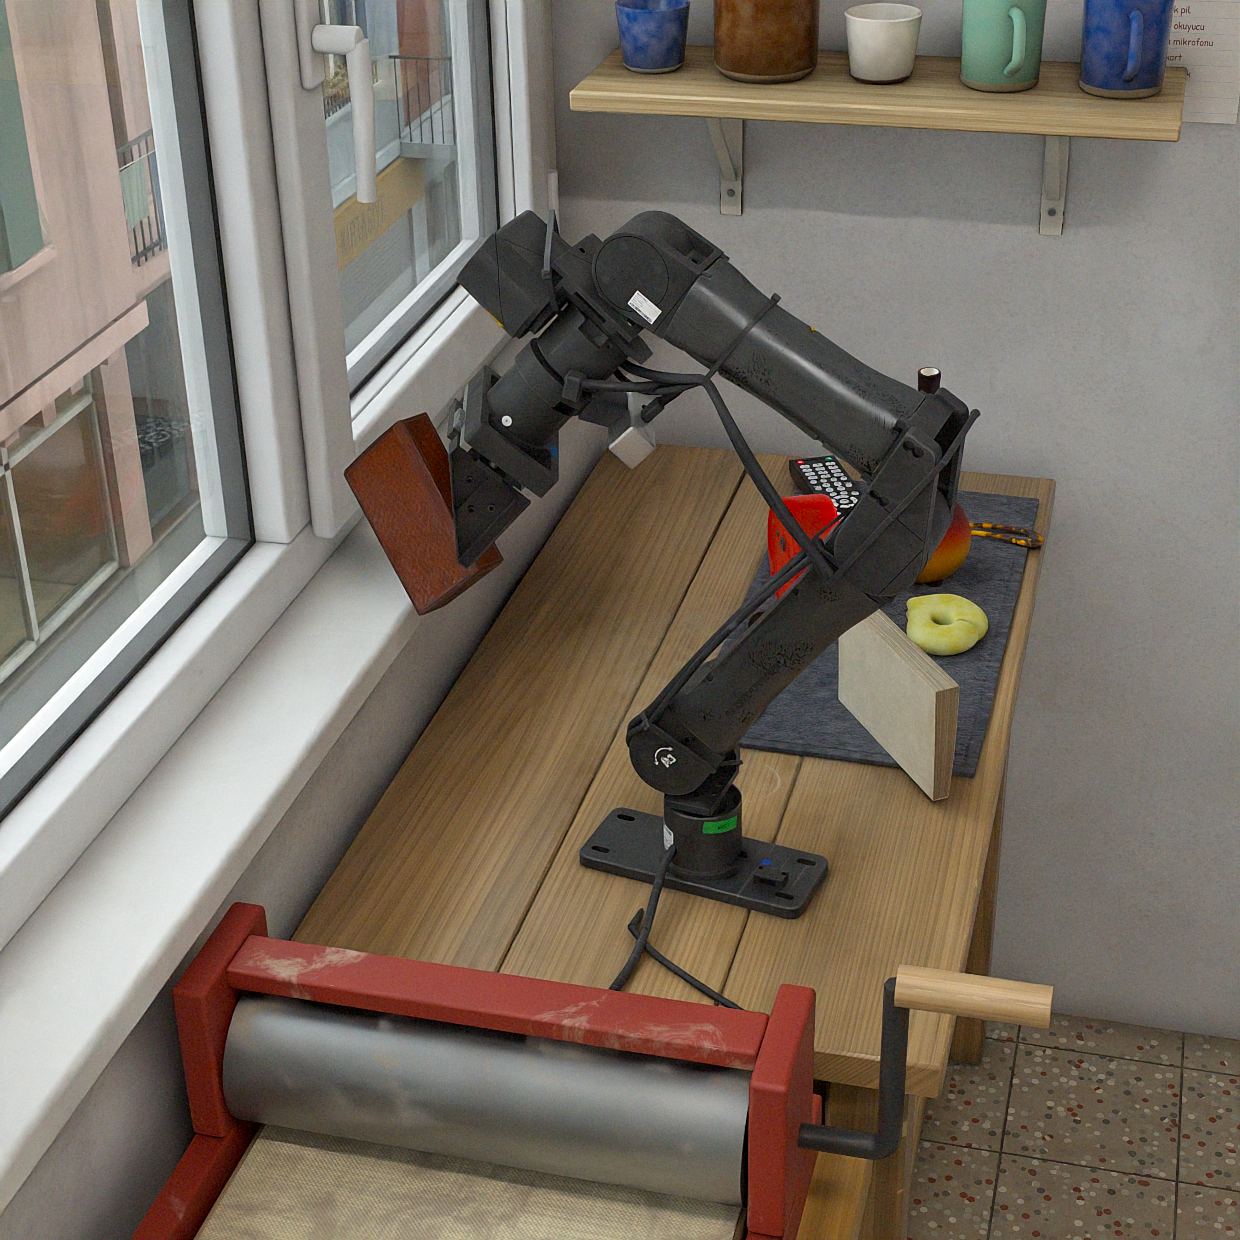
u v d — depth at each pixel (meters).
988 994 1.226
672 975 1.545
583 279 1.442
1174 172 2.129
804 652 1.502
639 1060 1.317
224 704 1.566
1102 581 2.365
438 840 1.702
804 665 1.512
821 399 1.404
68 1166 1.305
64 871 1.374
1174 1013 2.619
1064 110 1.948
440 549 1.570
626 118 2.250
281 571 1.672
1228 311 2.183
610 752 1.813
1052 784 2.507
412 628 1.704
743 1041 1.287
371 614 1.684
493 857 1.680
